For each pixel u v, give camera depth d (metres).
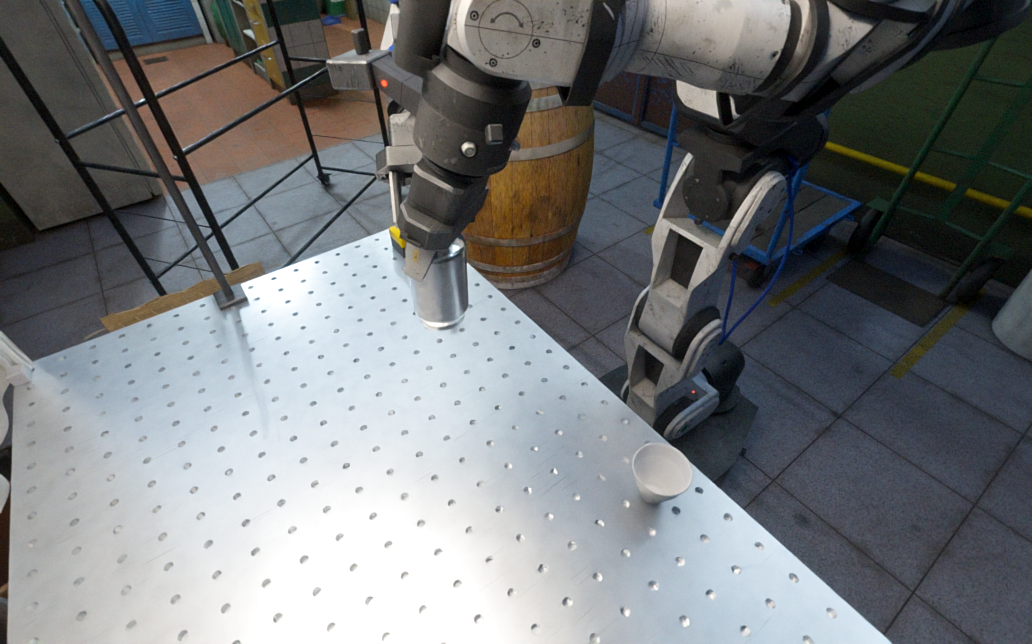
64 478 0.788
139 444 0.830
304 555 0.692
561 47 0.329
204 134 3.579
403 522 0.722
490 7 0.309
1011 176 2.005
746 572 0.661
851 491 1.497
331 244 2.521
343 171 2.833
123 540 0.713
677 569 0.666
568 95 0.351
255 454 0.811
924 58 2.066
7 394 1.856
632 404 1.382
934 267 2.265
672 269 1.085
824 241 2.433
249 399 0.894
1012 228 2.070
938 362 1.855
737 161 0.794
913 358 1.872
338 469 0.787
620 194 2.812
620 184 2.896
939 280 2.198
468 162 0.407
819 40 0.354
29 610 0.653
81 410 0.885
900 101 2.192
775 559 0.672
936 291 2.145
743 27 0.348
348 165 3.162
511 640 0.611
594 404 0.867
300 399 0.891
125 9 4.806
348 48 5.093
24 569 0.687
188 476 0.785
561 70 0.341
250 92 4.202
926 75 2.084
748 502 1.480
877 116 2.284
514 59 0.334
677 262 1.061
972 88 1.988
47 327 2.120
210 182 3.041
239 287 1.110
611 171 3.015
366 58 0.413
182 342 1.004
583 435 0.821
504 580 0.661
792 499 1.483
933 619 1.247
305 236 2.581
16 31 2.182
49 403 0.899
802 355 1.898
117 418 0.870
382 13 5.681
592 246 2.452
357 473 0.781
